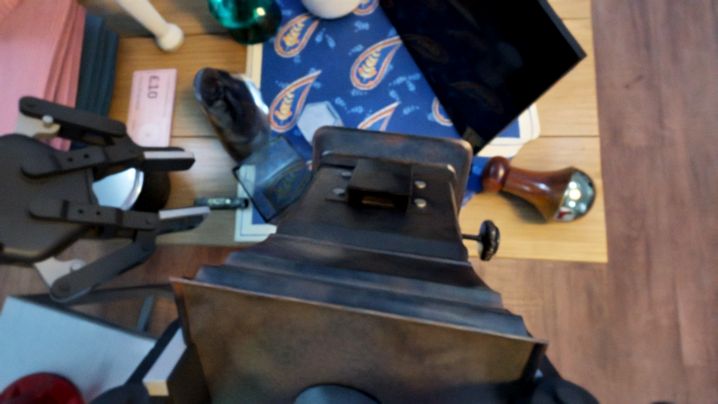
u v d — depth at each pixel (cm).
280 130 50.7
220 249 131.0
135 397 7.3
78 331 67.7
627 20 125.5
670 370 106.4
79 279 21.2
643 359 107.8
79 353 67.0
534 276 115.6
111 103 55.1
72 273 21.1
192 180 51.2
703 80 118.9
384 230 12.0
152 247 24.3
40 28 45.4
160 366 8.3
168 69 54.3
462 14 38.3
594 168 44.3
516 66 34.8
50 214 20.9
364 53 50.9
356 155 17.9
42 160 21.6
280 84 51.9
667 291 110.0
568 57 29.8
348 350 8.3
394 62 50.1
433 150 18.0
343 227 11.9
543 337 112.3
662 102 119.4
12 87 44.5
